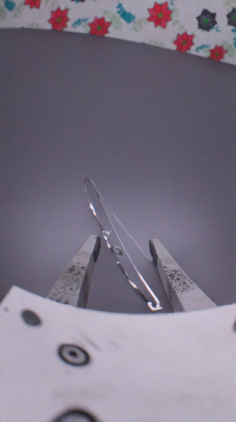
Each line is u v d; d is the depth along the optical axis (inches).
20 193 5.20
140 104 13.90
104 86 13.78
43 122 8.52
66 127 9.17
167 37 26.20
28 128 7.65
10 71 9.64
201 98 18.55
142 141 11.09
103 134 10.13
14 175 5.51
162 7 23.43
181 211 8.56
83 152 8.58
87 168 8.03
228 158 13.06
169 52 26.22
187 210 8.73
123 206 7.49
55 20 17.67
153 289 5.35
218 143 13.96
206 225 8.47
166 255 4.85
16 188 5.20
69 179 7.12
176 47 27.65
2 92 7.95
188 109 16.04
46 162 7.02
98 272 4.93
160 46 26.53
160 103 15.09
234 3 27.08
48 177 6.58
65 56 14.77
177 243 7.23
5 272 2.39
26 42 13.60
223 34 29.47
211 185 10.60
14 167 5.75
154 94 15.81
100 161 8.70
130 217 7.25
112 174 8.47
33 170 6.33
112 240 6.14
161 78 18.69
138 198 8.14
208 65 27.89
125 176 8.73
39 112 8.84
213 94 20.35
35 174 6.27
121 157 9.51
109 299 4.35
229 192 10.69
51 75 11.84
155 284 5.53
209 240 7.90
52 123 8.83
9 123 7.02
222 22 28.22
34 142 7.34
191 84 20.25
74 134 9.11
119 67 17.17
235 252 7.85
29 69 11.02
